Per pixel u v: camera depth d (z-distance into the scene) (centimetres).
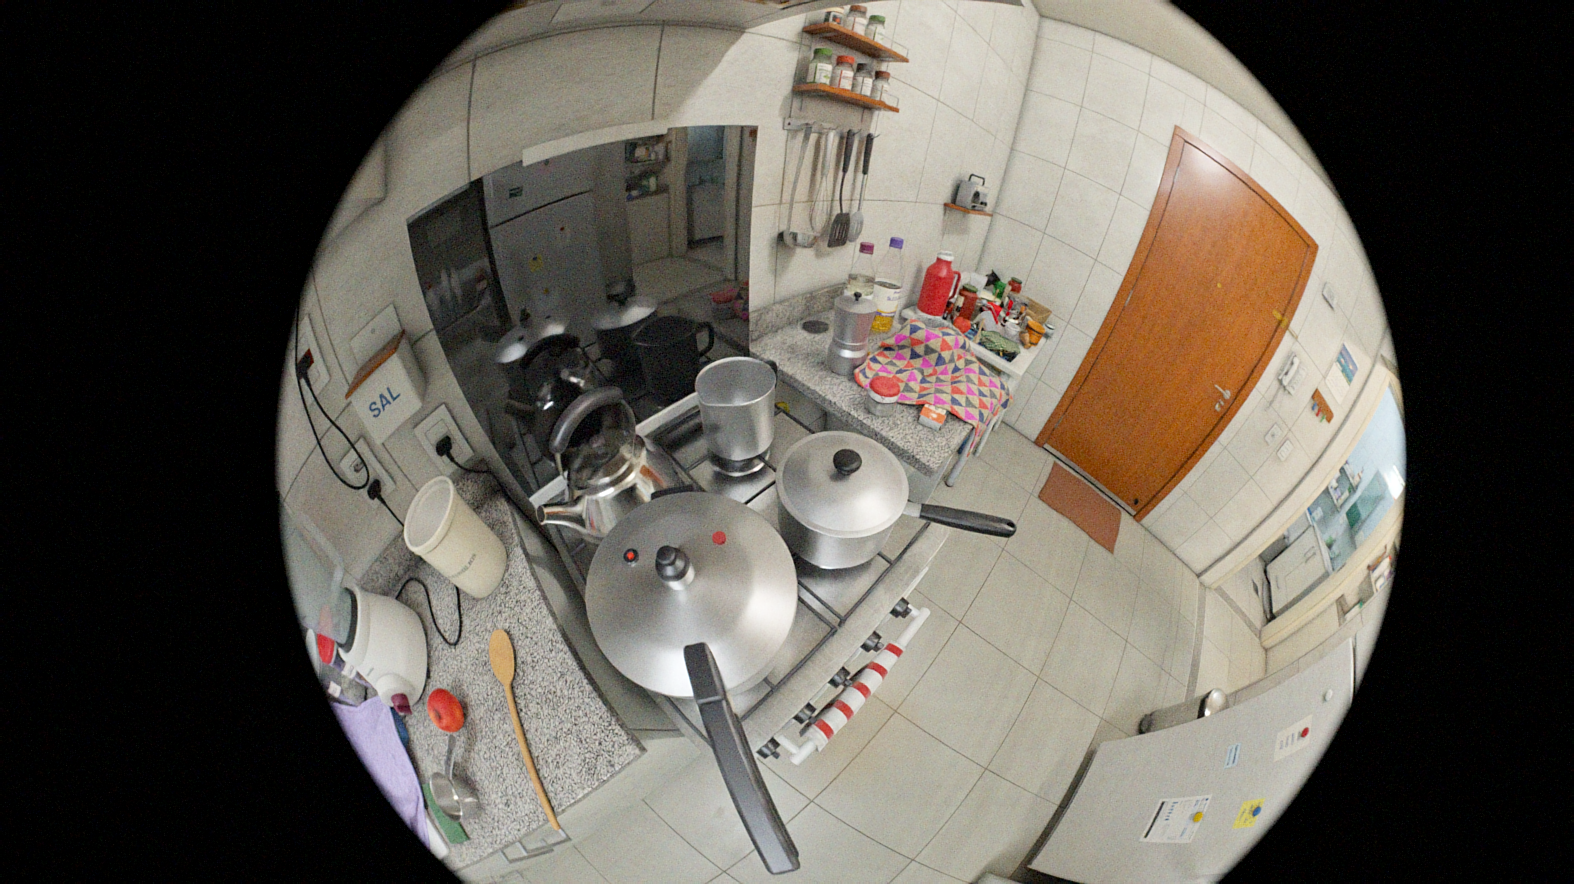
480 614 31.3
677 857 55.1
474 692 23.2
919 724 103.0
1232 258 70.9
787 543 56.4
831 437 53.5
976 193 107.5
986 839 68.9
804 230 75.4
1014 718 104.2
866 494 46.2
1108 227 113.9
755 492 61.9
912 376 78.7
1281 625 92.5
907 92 60.7
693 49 25.3
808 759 91.3
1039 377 188.0
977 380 81.0
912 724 102.9
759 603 29.7
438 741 13.7
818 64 38.2
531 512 56.8
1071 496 185.4
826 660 44.9
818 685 42.4
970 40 51.9
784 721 38.3
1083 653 122.6
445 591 30.5
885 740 98.4
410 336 20.6
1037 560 154.7
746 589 30.0
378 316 13.4
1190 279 95.9
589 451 41.1
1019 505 176.4
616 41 15.8
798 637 46.7
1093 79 62.7
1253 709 27.3
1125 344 140.9
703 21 20.6
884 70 50.7
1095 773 72.1
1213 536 137.4
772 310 82.5
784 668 43.4
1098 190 105.3
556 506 36.1
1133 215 100.5
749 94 39.6
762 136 49.1
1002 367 121.8
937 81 62.3
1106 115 74.1
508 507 44.7
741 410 53.3
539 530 56.8
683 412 68.4
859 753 94.5
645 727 36.2
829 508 44.6
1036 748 94.6
